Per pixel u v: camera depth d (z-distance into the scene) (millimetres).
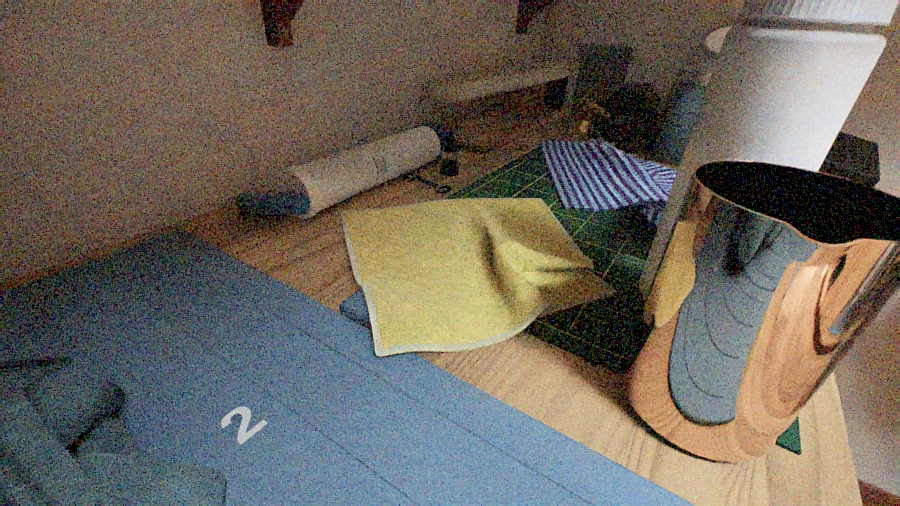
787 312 169
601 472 214
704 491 213
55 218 352
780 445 237
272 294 328
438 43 708
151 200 411
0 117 307
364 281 346
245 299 321
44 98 323
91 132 354
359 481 204
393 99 659
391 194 522
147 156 395
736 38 219
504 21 868
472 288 348
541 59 1076
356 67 575
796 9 196
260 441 220
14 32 299
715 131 236
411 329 287
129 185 391
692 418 215
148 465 153
